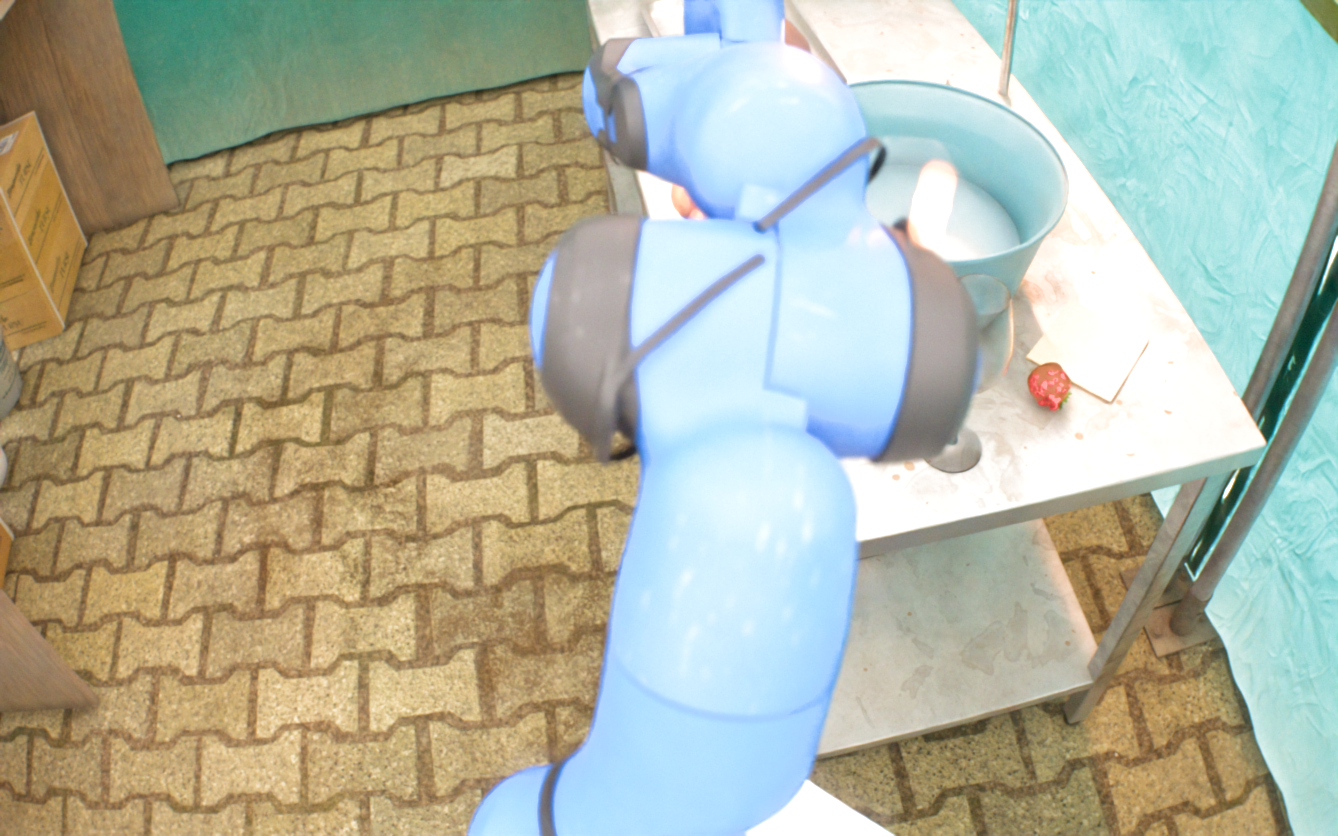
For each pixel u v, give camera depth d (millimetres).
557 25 2965
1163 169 1724
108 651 1931
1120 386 1187
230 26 2710
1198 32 1483
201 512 2152
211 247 2735
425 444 2238
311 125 3082
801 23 1722
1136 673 1799
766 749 469
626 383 474
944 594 1734
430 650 1925
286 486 2186
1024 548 1779
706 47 806
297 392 2358
